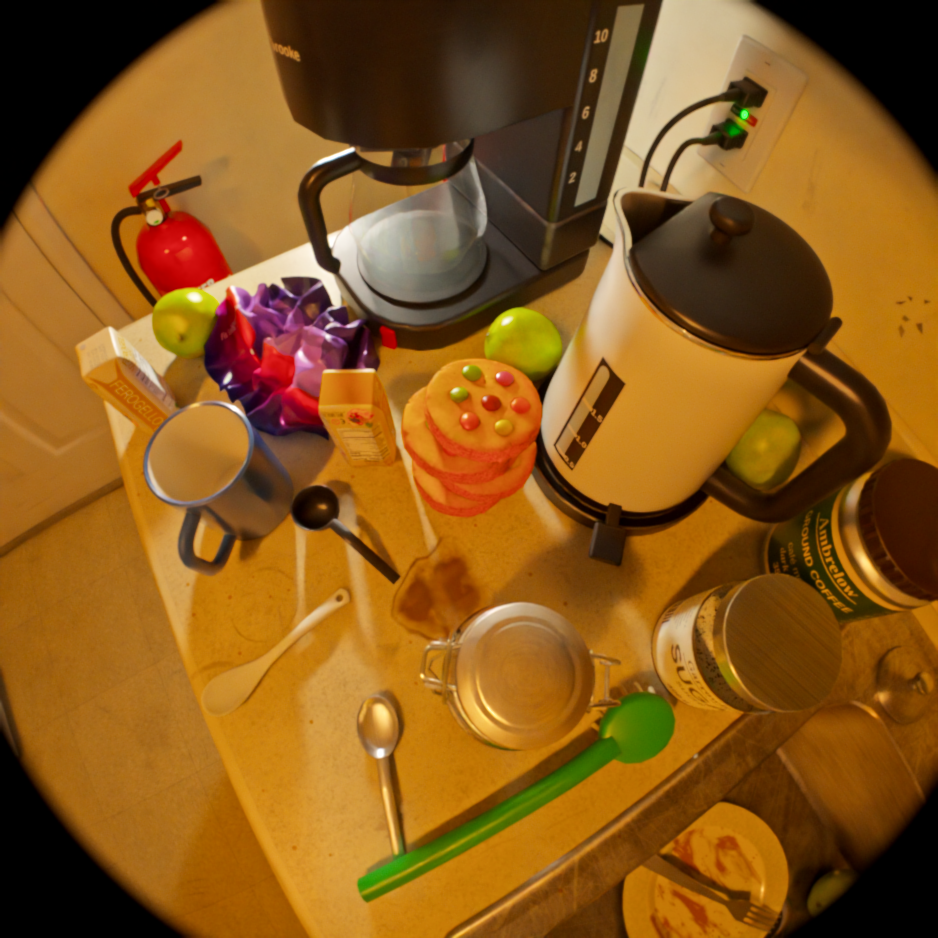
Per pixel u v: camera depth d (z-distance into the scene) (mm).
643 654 369
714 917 422
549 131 344
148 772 1064
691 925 419
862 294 348
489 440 321
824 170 323
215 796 1057
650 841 315
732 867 443
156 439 322
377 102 253
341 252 466
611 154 376
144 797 1039
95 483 1277
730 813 455
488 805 325
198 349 424
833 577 312
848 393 227
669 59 382
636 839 316
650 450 304
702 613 334
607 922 426
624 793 330
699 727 349
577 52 274
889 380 361
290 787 323
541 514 411
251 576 380
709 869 442
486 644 212
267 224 970
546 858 312
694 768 334
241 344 461
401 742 339
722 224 220
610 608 382
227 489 308
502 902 297
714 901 429
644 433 293
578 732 346
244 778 323
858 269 341
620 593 387
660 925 418
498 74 259
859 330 366
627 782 333
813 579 331
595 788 331
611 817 324
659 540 406
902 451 360
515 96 279
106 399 361
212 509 314
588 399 310
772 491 428
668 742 313
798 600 268
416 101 254
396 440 414
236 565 383
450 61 239
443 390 335
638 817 320
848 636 374
